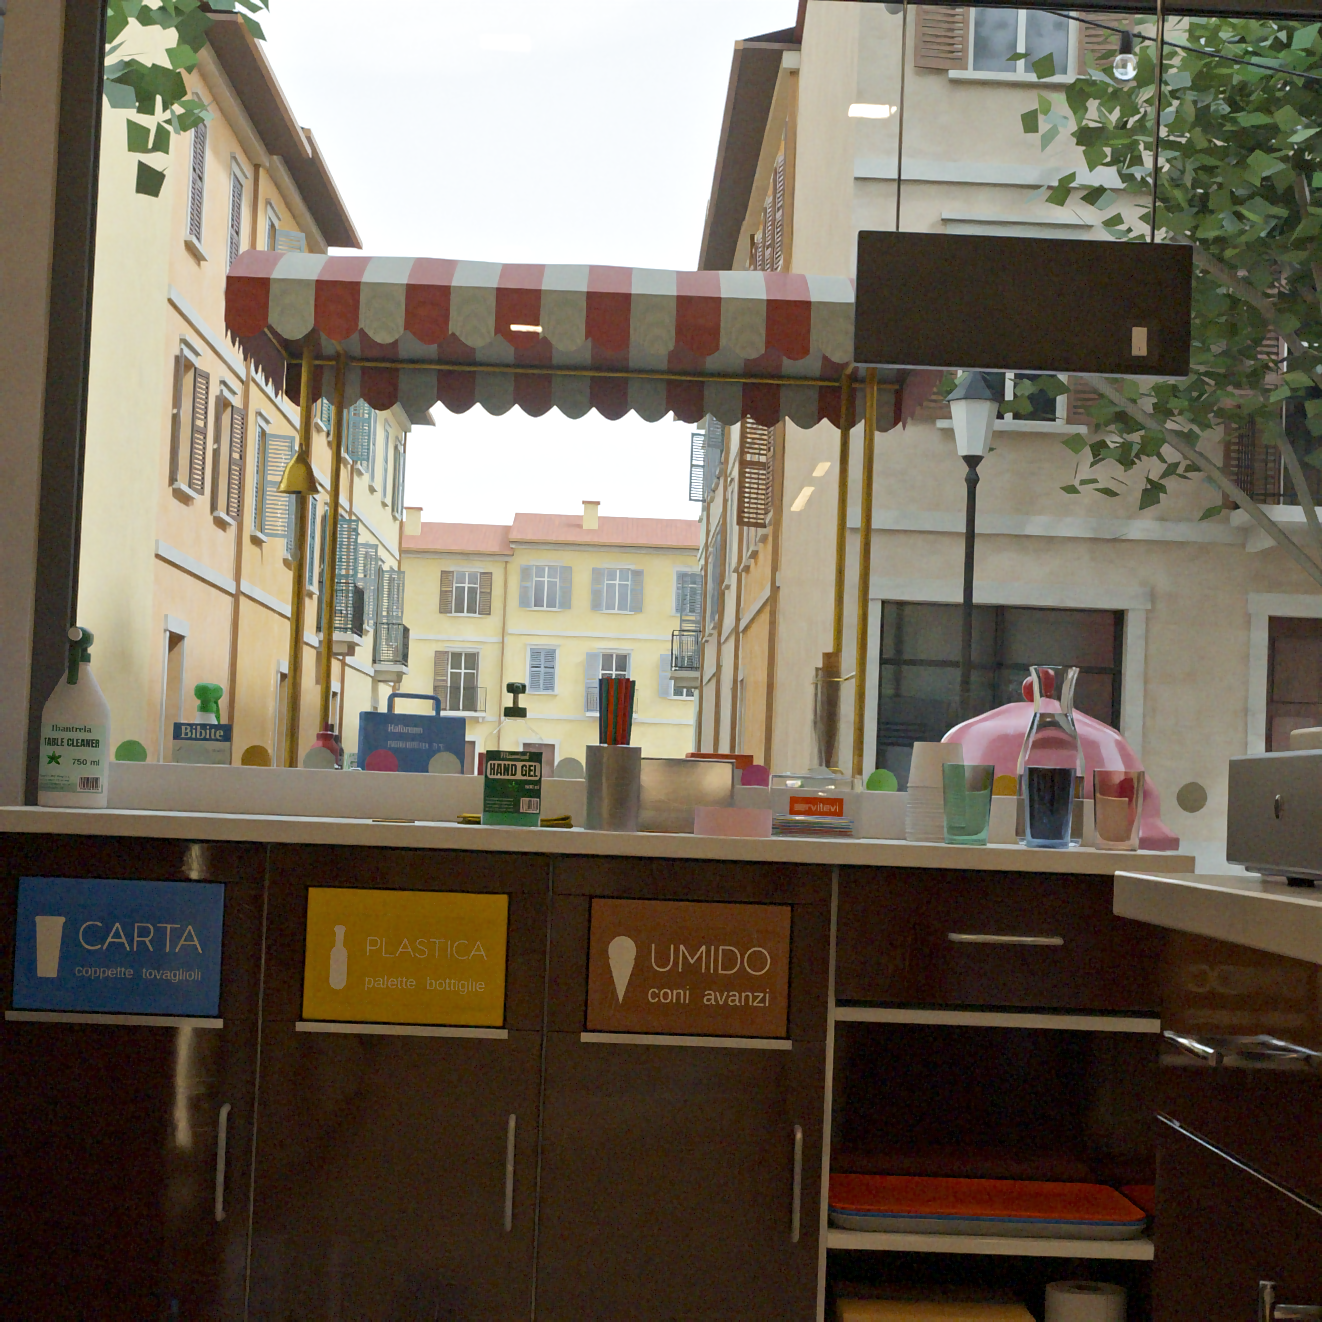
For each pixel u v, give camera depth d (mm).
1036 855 3465
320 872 3465
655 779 3640
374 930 3466
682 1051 3463
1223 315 23614
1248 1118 1998
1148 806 4472
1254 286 21913
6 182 3901
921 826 3726
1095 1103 3833
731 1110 3460
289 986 3457
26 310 3893
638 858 3837
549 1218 3449
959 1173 3824
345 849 3468
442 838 3451
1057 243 3888
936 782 3722
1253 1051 1968
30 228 3899
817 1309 3470
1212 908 1949
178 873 3462
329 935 3465
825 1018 3469
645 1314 3445
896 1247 3476
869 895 3478
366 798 3834
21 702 3864
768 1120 3461
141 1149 3443
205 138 36045
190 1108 3447
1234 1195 2032
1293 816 1973
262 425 42625
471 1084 3455
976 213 24695
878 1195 3723
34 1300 3431
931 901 3479
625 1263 3448
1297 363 21502
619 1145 3455
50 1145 3441
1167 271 3889
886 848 3461
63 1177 3439
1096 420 22673
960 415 22172
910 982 3473
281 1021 3456
